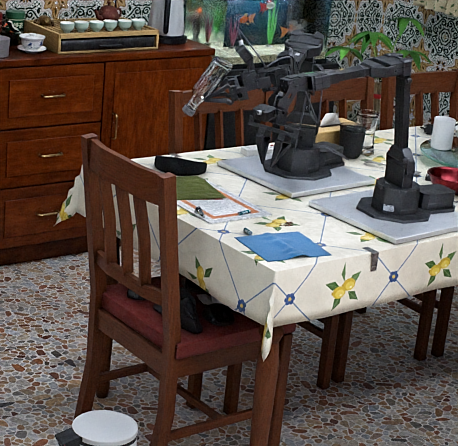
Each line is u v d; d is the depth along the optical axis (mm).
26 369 4007
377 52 6173
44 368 4027
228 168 3738
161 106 4986
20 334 4254
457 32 5733
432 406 4033
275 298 2996
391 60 3274
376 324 4634
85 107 4765
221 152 3920
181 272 3296
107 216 3293
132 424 3164
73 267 4886
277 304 3007
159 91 4956
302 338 4449
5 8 4902
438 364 4347
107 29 4828
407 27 5985
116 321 3416
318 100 4298
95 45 4759
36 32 4775
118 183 3175
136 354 3351
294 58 3306
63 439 3087
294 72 3276
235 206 3405
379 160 4009
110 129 4875
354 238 3260
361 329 4576
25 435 3605
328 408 3951
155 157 3685
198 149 3995
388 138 4290
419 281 3314
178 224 3280
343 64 6131
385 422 3896
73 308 4507
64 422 3701
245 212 3341
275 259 3049
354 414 3928
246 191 3558
